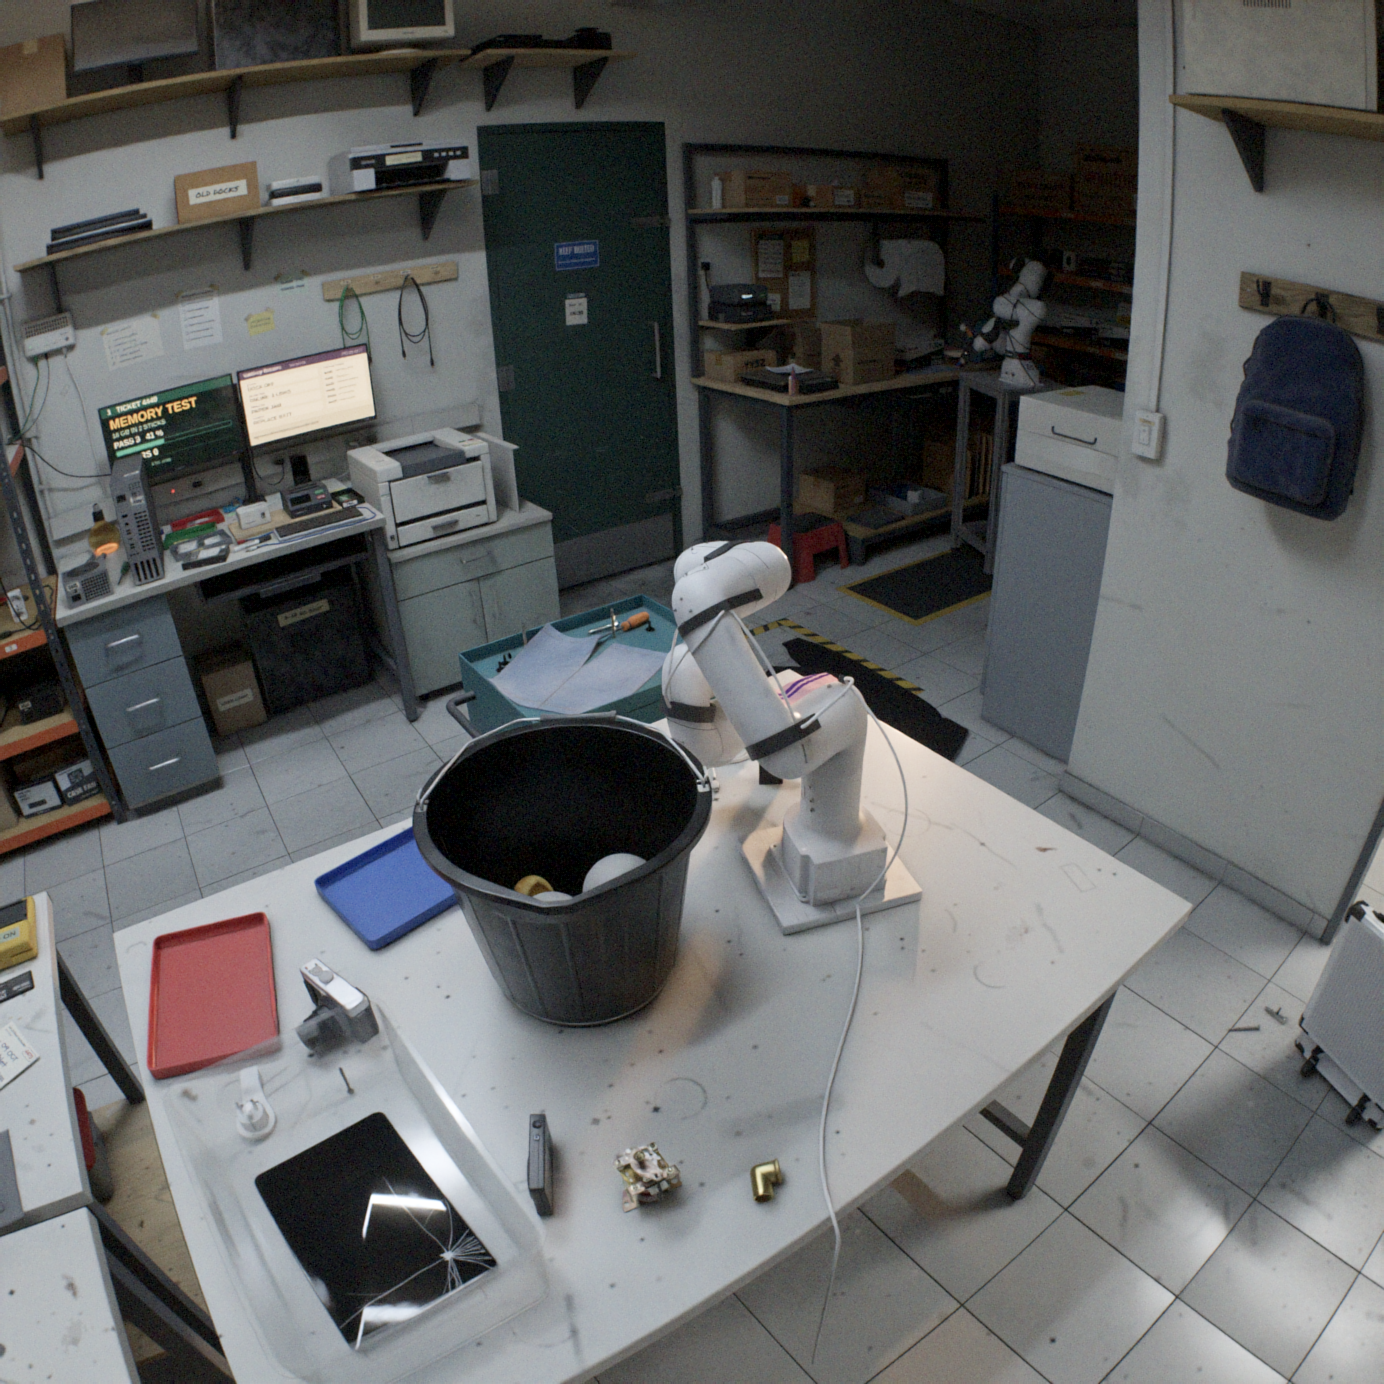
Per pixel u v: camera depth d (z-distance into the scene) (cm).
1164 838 243.0
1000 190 478.4
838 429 478.5
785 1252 79.3
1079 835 253.0
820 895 118.4
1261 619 199.5
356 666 344.3
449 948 116.8
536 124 318.9
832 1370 128.3
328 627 331.1
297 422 300.4
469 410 353.7
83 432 269.0
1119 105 425.0
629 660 188.7
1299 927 209.3
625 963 98.4
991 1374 123.8
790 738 104.6
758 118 372.8
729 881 127.3
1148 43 164.4
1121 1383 117.4
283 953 115.2
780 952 114.8
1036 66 454.8
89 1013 130.7
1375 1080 144.2
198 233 265.3
